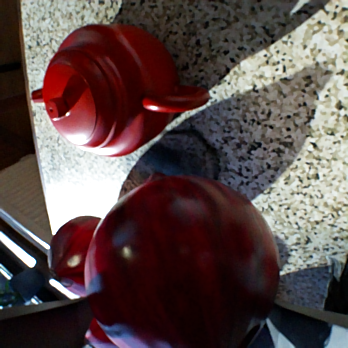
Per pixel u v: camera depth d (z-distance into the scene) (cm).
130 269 6.8
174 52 15.4
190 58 15.1
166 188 8.4
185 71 15.6
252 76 13.7
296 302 18.9
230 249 6.9
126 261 7.0
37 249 97.3
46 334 6.8
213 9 13.1
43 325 6.7
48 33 19.9
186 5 13.7
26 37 21.4
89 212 28.0
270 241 8.1
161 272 6.5
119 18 16.2
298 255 17.0
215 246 6.8
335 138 12.8
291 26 11.6
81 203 28.0
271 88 13.5
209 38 14.0
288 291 18.8
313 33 11.3
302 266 17.2
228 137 16.1
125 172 22.2
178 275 6.5
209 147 17.0
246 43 13.1
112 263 7.2
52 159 27.3
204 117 16.3
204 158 17.6
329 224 14.9
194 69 15.2
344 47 10.8
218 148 16.8
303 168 14.4
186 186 8.4
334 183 13.8
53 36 19.7
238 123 15.3
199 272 6.5
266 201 16.6
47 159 27.9
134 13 15.5
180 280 6.4
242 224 7.5
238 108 14.9
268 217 17.0
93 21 17.2
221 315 6.4
